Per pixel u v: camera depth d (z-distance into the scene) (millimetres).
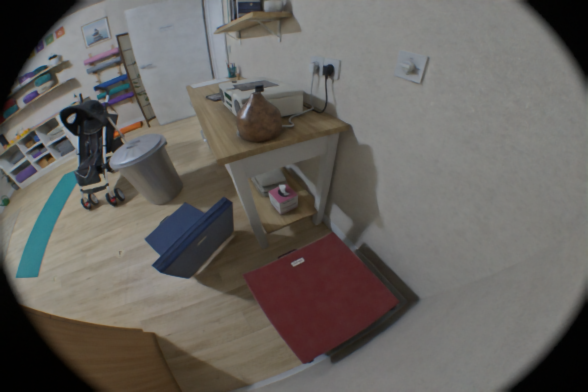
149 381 331
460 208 414
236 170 578
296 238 1147
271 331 738
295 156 683
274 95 583
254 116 476
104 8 903
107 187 1135
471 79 257
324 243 777
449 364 164
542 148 189
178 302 797
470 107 292
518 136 227
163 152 1130
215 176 1550
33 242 789
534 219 236
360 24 382
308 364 575
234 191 1426
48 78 969
